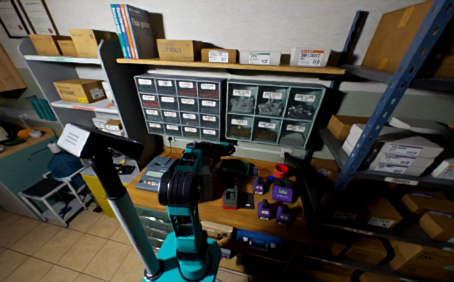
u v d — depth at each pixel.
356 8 0.820
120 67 1.054
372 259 1.048
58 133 1.849
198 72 1.155
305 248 1.078
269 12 0.901
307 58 0.821
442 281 0.998
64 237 1.696
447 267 0.930
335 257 1.115
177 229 0.562
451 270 0.936
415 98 0.962
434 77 0.520
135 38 0.926
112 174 0.418
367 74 0.669
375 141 0.655
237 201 1.030
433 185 0.666
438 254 0.896
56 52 1.048
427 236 0.863
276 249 1.204
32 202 1.727
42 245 1.625
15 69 1.484
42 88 1.139
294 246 1.009
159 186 0.410
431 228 0.859
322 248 1.095
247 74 1.092
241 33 0.979
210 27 0.997
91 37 0.921
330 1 0.827
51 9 1.146
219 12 0.949
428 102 0.959
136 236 0.549
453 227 0.822
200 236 0.591
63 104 1.174
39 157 1.734
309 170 1.302
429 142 0.653
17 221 1.834
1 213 1.913
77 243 1.649
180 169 0.487
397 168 0.693
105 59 0.947
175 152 1.578
